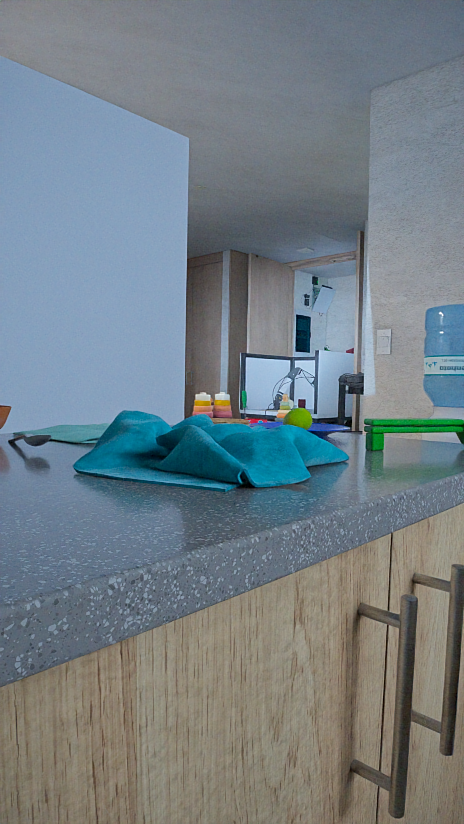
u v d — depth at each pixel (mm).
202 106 2672
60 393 1468
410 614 366
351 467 512
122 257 1591
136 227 1621
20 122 1342
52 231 1425
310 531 310
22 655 184
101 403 1565
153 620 227
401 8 1909
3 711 200
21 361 1383
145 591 223
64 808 221
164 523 294
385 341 2458
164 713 261
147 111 2729
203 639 278
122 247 1589
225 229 4855
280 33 2081
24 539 257
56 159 1420
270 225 4703
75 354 1495
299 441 469
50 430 736
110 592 210
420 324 2348
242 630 301
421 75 2303
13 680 183
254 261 5612
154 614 227
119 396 1609
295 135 2972
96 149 1506
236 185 3761
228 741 297
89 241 1508
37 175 1384
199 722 279
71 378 1490
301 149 3151
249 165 3406
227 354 5639
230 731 297
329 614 367
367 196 3915
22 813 207
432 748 525
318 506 343
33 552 238
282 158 3287
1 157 1313
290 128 2890
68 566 221
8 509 317
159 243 1688
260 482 402
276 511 328
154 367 1700
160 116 2781
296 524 301
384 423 643
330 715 376
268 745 324
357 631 397
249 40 2130
